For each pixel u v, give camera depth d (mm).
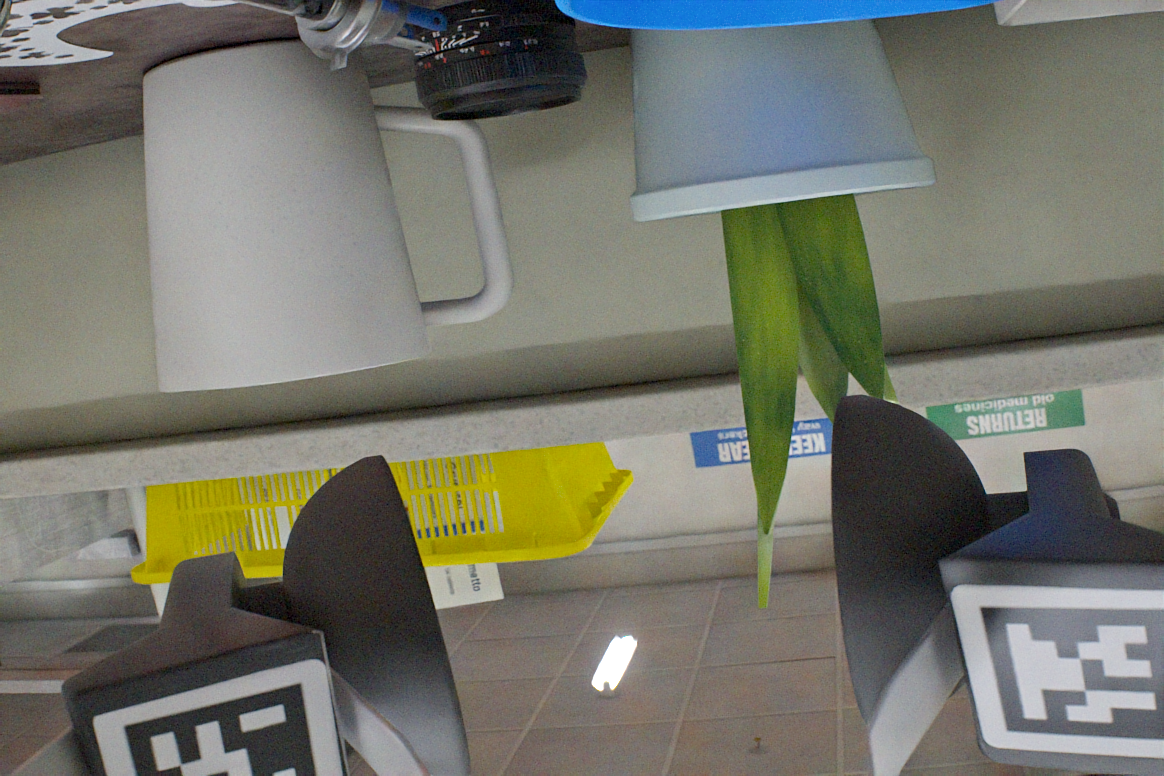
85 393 780
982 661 91
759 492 531
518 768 4452
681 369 705
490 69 468
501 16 466
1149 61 627
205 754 88
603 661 5344
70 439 788
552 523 761
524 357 721
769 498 527
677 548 6638
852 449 111
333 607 111
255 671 89
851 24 491
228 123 510
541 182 702
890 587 105
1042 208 653
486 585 813
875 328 509
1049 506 98
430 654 107
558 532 761
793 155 479
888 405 121
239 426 763
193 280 529
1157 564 79
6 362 789
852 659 106
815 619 5714
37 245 770
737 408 663
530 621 6336
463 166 574
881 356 505
